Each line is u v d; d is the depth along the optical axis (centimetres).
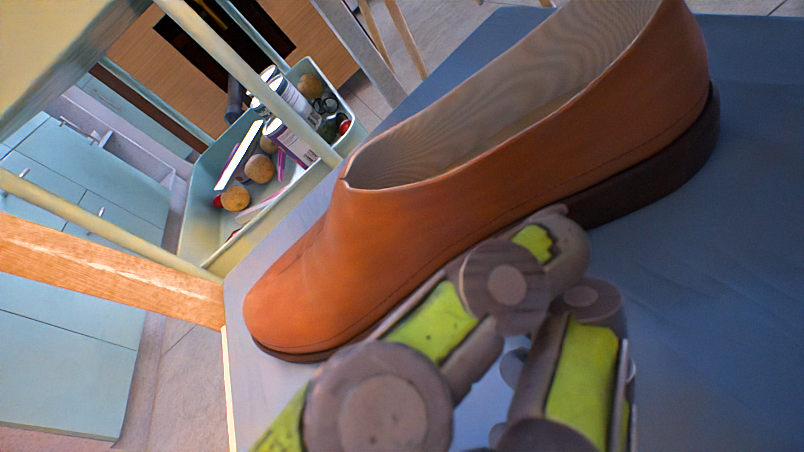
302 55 142.7
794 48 16.8
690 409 12.0
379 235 17.1
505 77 17.7
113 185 171.0
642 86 12.5
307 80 71.5
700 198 15.3
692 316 13.3
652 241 15.4
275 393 23.4
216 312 35.5
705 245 14.3
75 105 196.3
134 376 119.6
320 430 5.1
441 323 6.5
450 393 6.0
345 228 17.4
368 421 5.3
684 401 12.2
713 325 12.9
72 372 101.1
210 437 94.0
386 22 191.2
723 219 14.4
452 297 6.7
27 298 105.3
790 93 15.7
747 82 17.1
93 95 201.4
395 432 5.3
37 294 108.3
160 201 192.2
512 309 6.6
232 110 88.9
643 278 14.8
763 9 71.4
